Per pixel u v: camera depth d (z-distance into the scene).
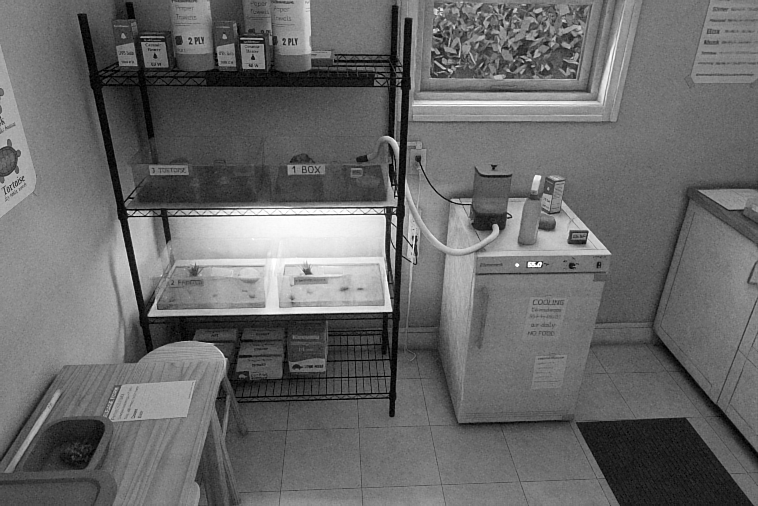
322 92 2.303
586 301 2.160
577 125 2.431
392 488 2.152
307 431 2.399
